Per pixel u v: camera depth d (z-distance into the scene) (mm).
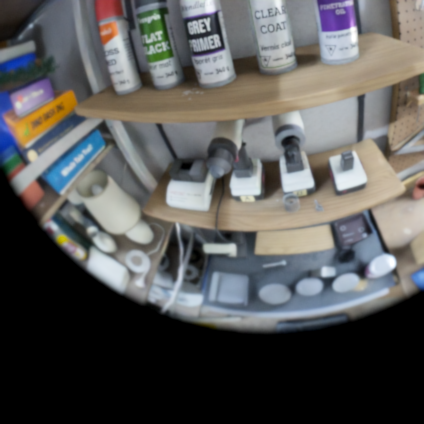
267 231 488
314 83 243
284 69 304
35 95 202
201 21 278
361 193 302
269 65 304
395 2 403
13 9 202
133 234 289
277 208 320
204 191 350
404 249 202
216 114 221
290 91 236
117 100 269
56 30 447
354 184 309
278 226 266
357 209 261
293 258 337
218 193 382
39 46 460
